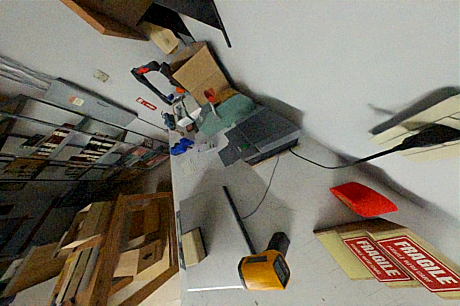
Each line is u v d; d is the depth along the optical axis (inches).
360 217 9.71
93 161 73.96
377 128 6.94
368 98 6.17
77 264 29.36
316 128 12.26
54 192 110.01
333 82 7.11
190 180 22.51
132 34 17.99
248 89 21.14
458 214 6.71
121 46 39.74
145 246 44.44
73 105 48.03
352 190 8.85
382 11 3.92
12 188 86.57
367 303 7.83
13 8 28.58
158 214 58.33
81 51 38.01
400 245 6.92
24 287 51.79
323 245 9.54
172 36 26.95
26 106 46.31
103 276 30.11
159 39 26.73
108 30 9.32
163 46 27.99
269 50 9.60
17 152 62.55
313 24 5.79
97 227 35.88
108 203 42.06
